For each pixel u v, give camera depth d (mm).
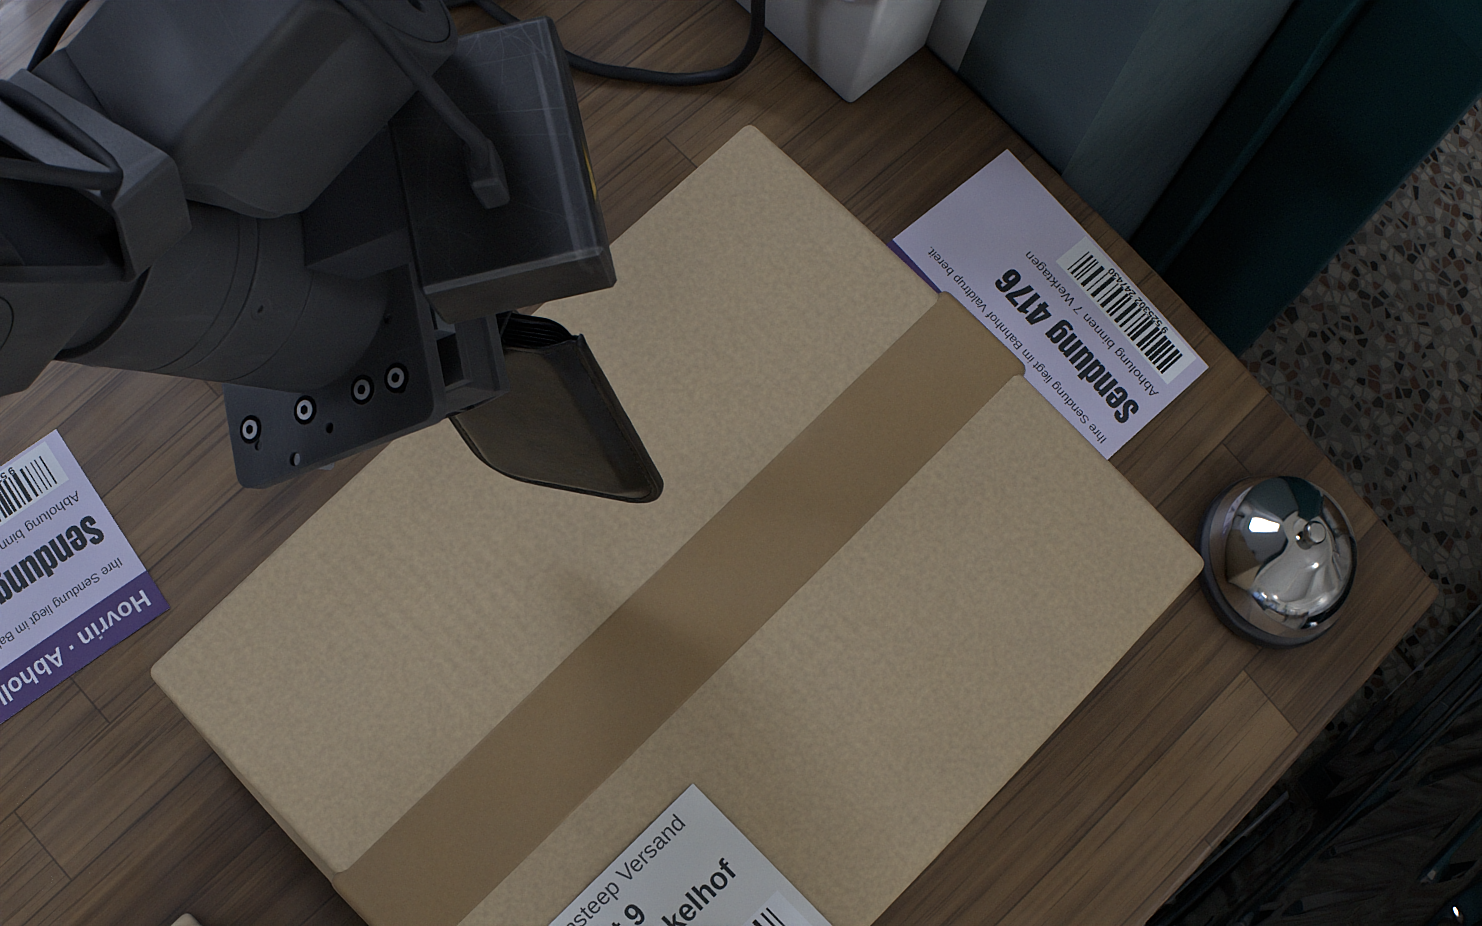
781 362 749
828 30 873
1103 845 859
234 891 858
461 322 530
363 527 739
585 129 915
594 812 722
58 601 878
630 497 682
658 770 724
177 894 858
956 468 742
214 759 867
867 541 738
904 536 738
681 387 748
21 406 894
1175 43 849
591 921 715
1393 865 1137
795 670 730
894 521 739
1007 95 902
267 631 733
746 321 752
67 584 879
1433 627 1744
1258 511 841
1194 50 907
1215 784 864
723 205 760
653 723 726
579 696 728
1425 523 1761
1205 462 888
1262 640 863
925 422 745
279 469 544
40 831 862
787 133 915
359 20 399
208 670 731
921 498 740
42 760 867
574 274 468
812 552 737
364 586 736
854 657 731
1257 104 1139
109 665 874
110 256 422
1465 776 1184
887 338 751
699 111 917
